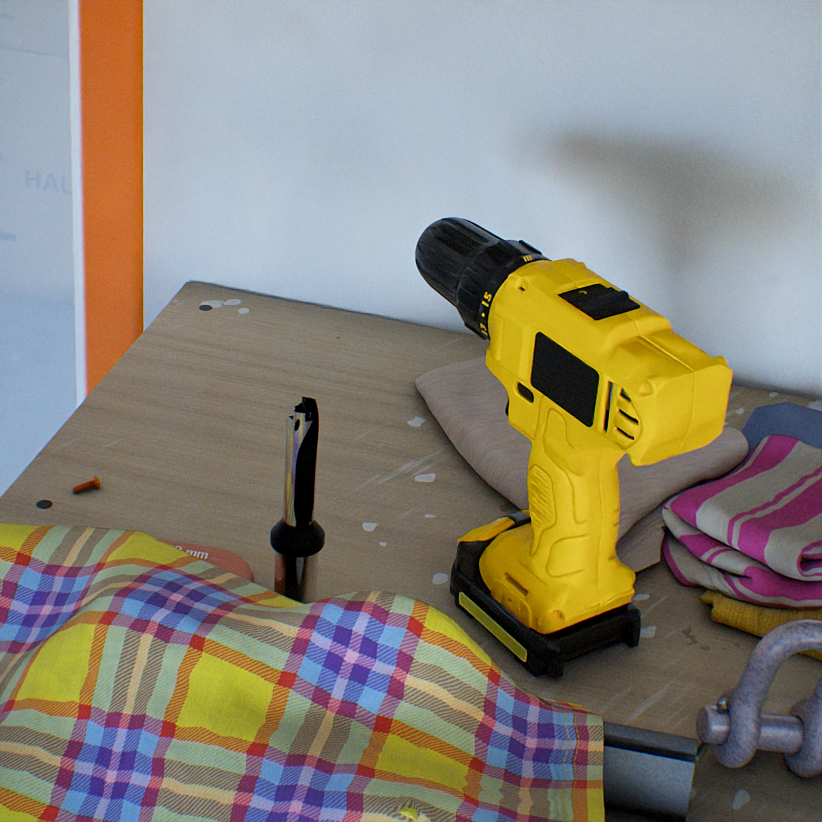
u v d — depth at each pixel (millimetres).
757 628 892
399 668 755
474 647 776
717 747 801
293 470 822
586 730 775
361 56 1091
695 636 896
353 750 722
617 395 765
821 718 796
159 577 805
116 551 847
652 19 1036
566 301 802
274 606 799
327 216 1145
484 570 879
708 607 918
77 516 948
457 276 857
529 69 1068
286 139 1128
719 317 1108
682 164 1070
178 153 1152
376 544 945
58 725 759
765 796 800
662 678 866
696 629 901
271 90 1116
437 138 1102
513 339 817
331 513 967
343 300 1169
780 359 1110
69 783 740
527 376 818
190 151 1149
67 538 869
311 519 838
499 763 750
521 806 716
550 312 802
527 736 765
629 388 760
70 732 755
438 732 744
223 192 1156
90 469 987
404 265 1147
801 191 1059
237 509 964
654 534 953
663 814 770
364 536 950
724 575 920
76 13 1113
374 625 764
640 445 764
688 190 1076
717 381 772
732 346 1114
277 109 1120
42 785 741
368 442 1031
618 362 770
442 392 1060
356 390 1080
